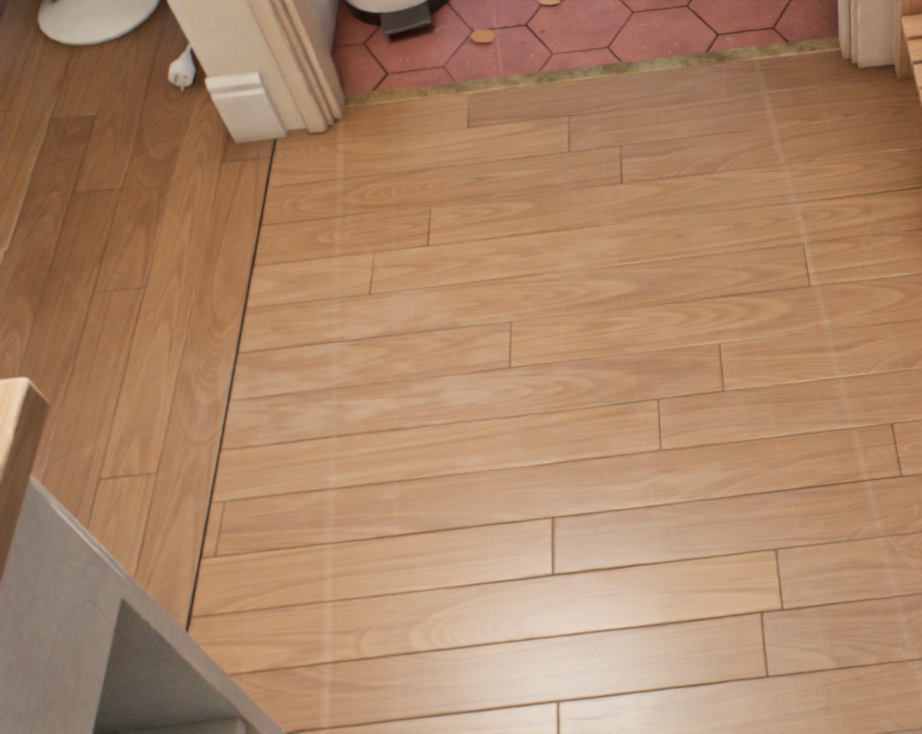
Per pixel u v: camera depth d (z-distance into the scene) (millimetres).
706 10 2225
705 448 1701
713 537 1622
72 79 2236
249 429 1771
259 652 1573
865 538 1608
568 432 1731
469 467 1710
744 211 1944
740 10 2219
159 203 2042
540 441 1726
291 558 1647
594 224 1950
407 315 1871
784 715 1481
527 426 1742
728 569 1595
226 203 2031
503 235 1950
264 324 1880
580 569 1609
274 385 1813
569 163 2030
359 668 1552
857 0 2005
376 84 2173
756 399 1741
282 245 1970
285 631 1588
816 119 2049
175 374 1837
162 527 1688
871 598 1559
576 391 1770
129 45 2280
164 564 1655
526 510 1665
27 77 2248
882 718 1471
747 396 1745
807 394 1740
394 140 2089
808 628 1541
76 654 831
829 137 2023
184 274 1949
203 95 2187
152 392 1821
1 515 756
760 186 1972
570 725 1492
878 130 2025
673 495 1662
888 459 1671
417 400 1780
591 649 1545
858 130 2028
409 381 1800
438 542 1646
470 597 1597
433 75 2175
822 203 1943
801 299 1837
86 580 854
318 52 2036
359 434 1755
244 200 2033
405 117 2119
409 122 2111
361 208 2004
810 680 1503
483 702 1516
